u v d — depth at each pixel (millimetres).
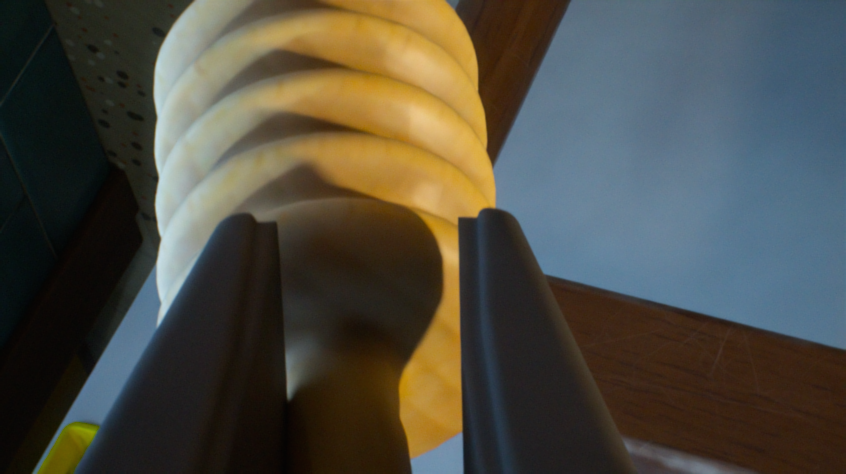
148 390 108
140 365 110
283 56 140
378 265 129
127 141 2082
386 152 133
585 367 110
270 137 137
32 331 2043
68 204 2069
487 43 723
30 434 2363
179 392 108
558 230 1218
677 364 662
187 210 134
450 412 137
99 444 104
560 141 1257
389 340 132
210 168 138
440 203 134
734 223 1183
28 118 1967
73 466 1237
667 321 671
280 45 140
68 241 2092
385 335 132
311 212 128
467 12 731
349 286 129
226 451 104
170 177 140
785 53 1245
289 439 128
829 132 1201
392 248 129
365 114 137
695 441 646
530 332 112
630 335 670
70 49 1995
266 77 141
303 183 132
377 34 141
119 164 2121
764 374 655
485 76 719
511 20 728
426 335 133
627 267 1187
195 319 114
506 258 119
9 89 1927
